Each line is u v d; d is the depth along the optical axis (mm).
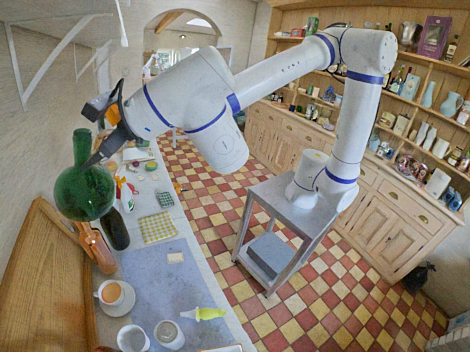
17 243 264
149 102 268
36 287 270
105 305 432
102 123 1522
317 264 1525
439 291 1020
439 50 741
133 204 808
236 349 382
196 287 565
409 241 1167
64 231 490
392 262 1303
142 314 449
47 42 443
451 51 701
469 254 821
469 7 518
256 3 2618
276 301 1215
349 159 625
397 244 1274
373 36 346
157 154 1280
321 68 526
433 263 1116
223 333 445
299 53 461
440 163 1047
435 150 1010
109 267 515
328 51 460
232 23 2712
